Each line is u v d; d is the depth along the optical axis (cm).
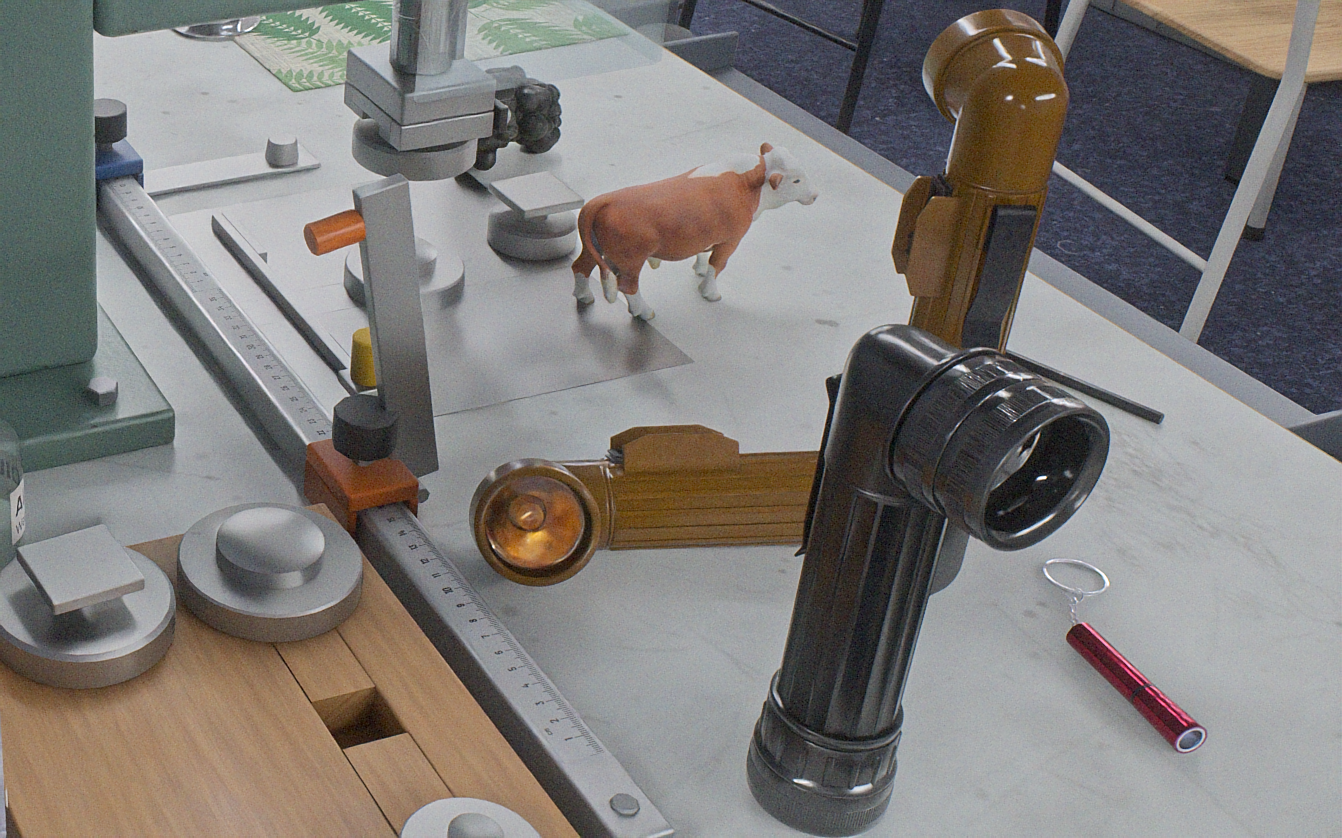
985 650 74.4
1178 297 262.0
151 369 94.5
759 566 79.4
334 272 102.5
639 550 80.6
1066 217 283.5
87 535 73.3
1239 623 75.3
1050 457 57.2
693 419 89.2
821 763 64.4
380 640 72.1
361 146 95.8
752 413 89.5
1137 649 74.2
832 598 61.8
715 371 92.8
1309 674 72.6
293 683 70.1
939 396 55.9
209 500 84.6
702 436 78.5
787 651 64.9
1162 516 81.6
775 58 339.8
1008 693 72.2
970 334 79.7
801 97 324.6
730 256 102.9
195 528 76.4
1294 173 294.0
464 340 95.9
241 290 101.1
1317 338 251.6
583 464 79.4
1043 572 78.1
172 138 118.4
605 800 65.3
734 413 89.5
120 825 64.1
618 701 72.4
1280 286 263.8
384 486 80.0
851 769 64.2
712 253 97.5
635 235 93.8
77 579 70.9
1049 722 70.7
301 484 85.5
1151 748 69.4
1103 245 275.6
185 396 92.2
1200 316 229.7
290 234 106.5
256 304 99.7
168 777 66.0
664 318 97.4
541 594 78.2
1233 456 85.3
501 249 103.7
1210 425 87.5
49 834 63.9
